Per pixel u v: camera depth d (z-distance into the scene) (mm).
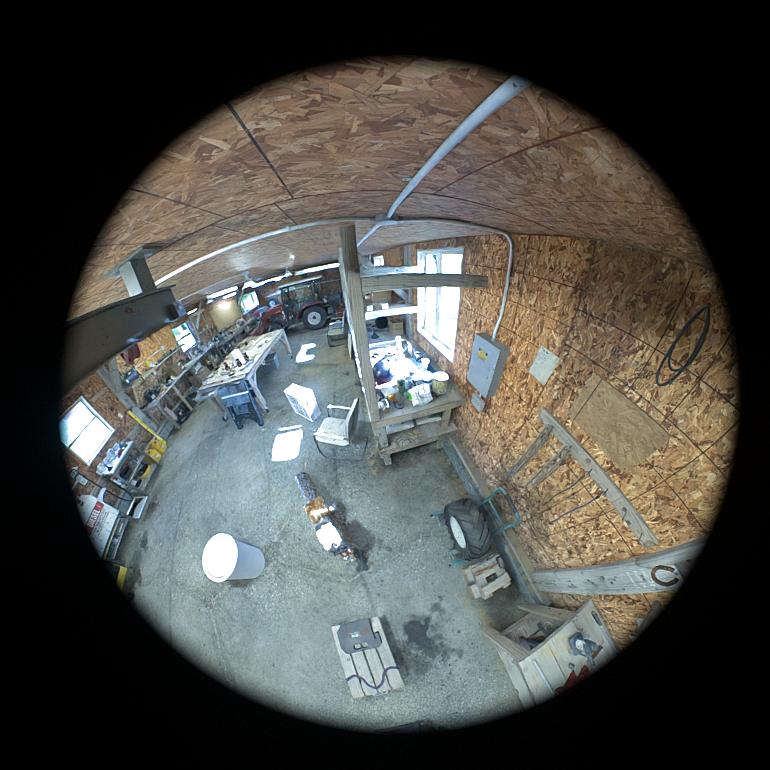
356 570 1424
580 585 563
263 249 811
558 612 583
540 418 1015
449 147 144
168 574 823
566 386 807
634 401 450
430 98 64
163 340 2830
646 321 343
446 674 588
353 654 704
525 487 1230
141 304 217
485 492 1768
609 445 572
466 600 1131
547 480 1004
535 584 953
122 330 171
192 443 2588
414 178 269
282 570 1325
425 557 1525
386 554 1567
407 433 2296
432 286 1111
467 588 1224
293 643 751
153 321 266
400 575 1389
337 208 458
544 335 877
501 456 1519
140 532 1024
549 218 392
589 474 635
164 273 374
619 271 378
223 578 822
